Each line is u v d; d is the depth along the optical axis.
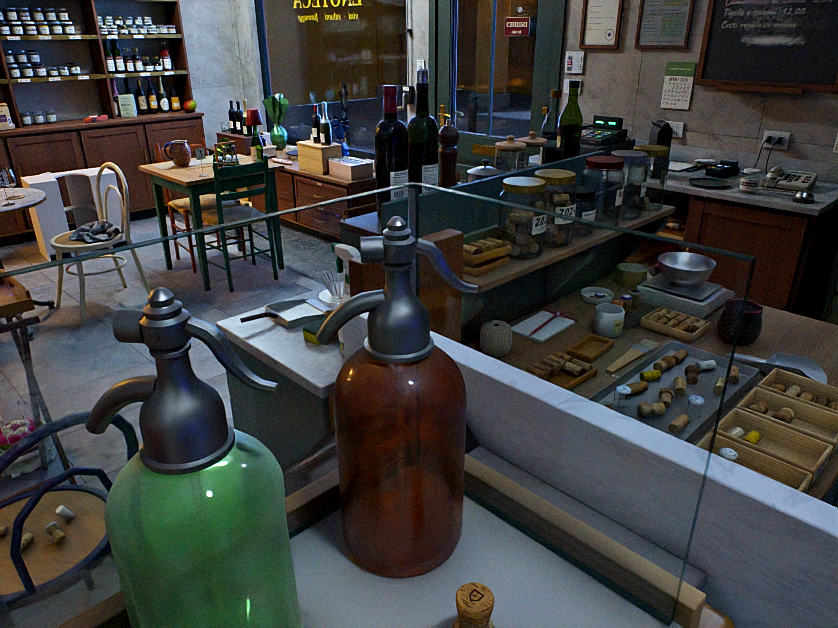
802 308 2.959
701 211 2.971
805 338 1.572
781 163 3.173
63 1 5.261
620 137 3.535
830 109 2.975
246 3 6.121
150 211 5.935
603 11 3.608
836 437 1.123
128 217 3.832
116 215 5.039
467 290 0.457
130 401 0.354
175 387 0.342
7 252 5.035
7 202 3.437
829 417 1.196
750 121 3.236
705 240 3.002
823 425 1.208
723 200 2.904
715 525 0.613
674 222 3.219
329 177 4.944
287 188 5.389
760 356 1.488
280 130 5.988
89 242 3.728
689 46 3.342
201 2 6.055
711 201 3.157
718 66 3.254
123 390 0.352
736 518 0.595
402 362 0.449
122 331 0.332
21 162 5.041
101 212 4.049
